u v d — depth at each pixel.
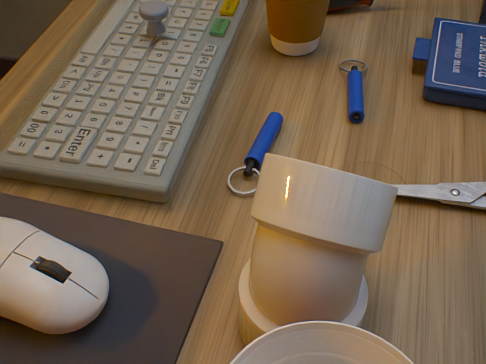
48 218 0.412
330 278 0.294
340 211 0.284
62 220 0.411
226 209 0.421
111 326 0.352
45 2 1.594
